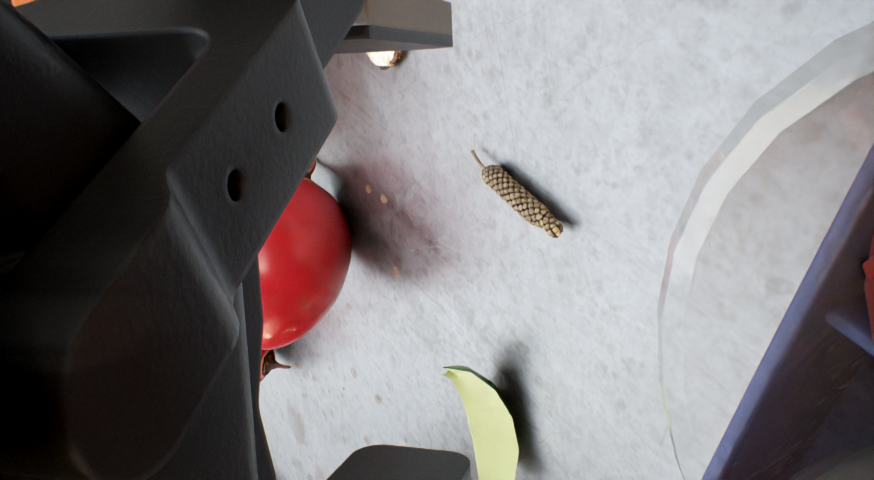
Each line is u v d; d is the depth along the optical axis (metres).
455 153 0.243
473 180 0.240
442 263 0.268
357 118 0.289
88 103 0.057
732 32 0.156
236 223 0.063
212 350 0.056
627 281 0.198
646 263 0.191
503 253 0.237
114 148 0.059
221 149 0.061
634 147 0.184
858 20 0.136
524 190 0.217
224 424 0.073
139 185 0.054
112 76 0.077
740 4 0.153
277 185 0.068
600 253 0.203
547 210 0.212
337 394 0.380
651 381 0.201
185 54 0.073
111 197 0.053
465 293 0.261
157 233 0.050
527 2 0.200
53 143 0.054
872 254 0.083
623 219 0.193
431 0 0.122
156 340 0.050
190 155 0.057
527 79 0.207
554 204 0.212
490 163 0.230
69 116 0.055
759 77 0.154
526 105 0.210
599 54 0.185
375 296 0.317
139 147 0.058
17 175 0.051
